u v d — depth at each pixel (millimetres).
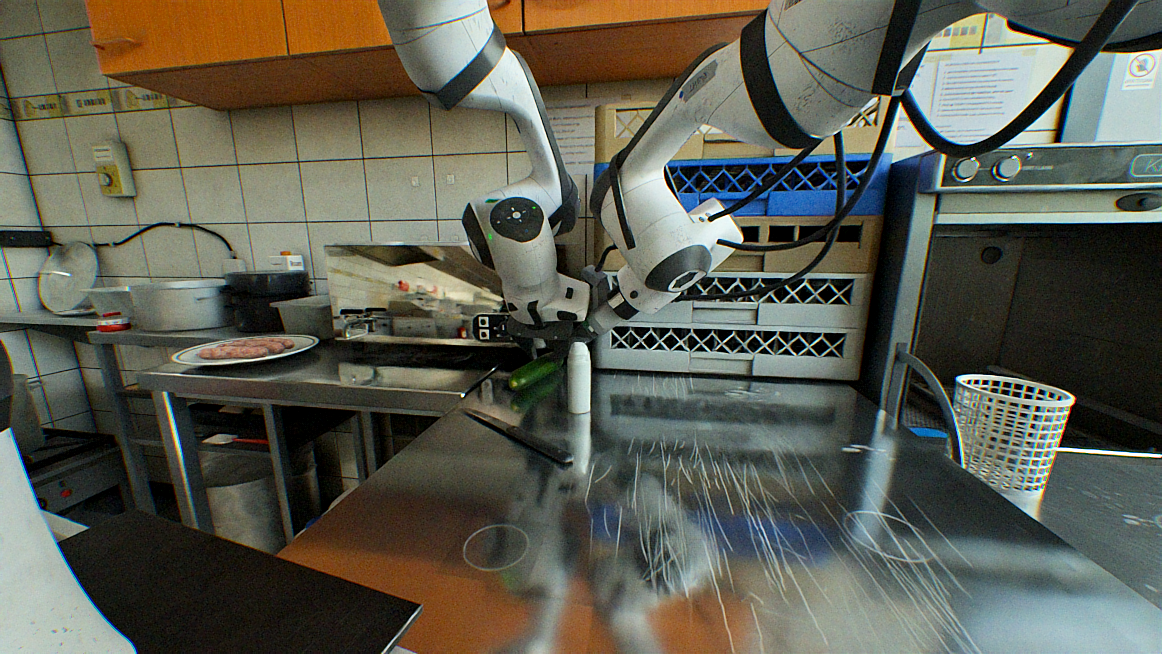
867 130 679
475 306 912
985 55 1044
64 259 1645
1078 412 923
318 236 1486
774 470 475
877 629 278
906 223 665
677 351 812
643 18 876
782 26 300
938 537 365
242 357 906
